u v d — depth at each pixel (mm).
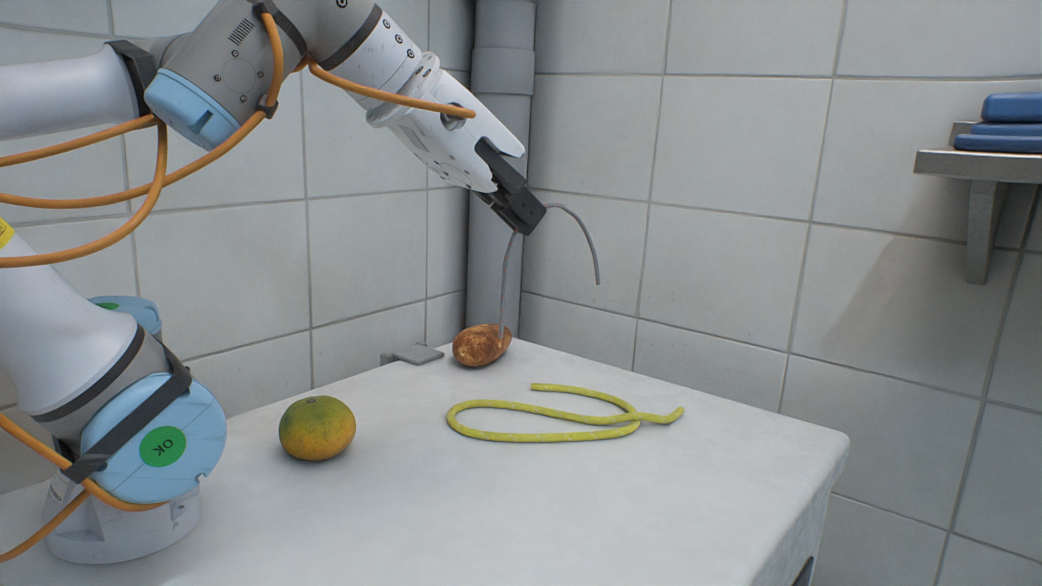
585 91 1176
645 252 1164
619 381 1019
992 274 870
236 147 910
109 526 572
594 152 1188
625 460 789
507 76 1150
